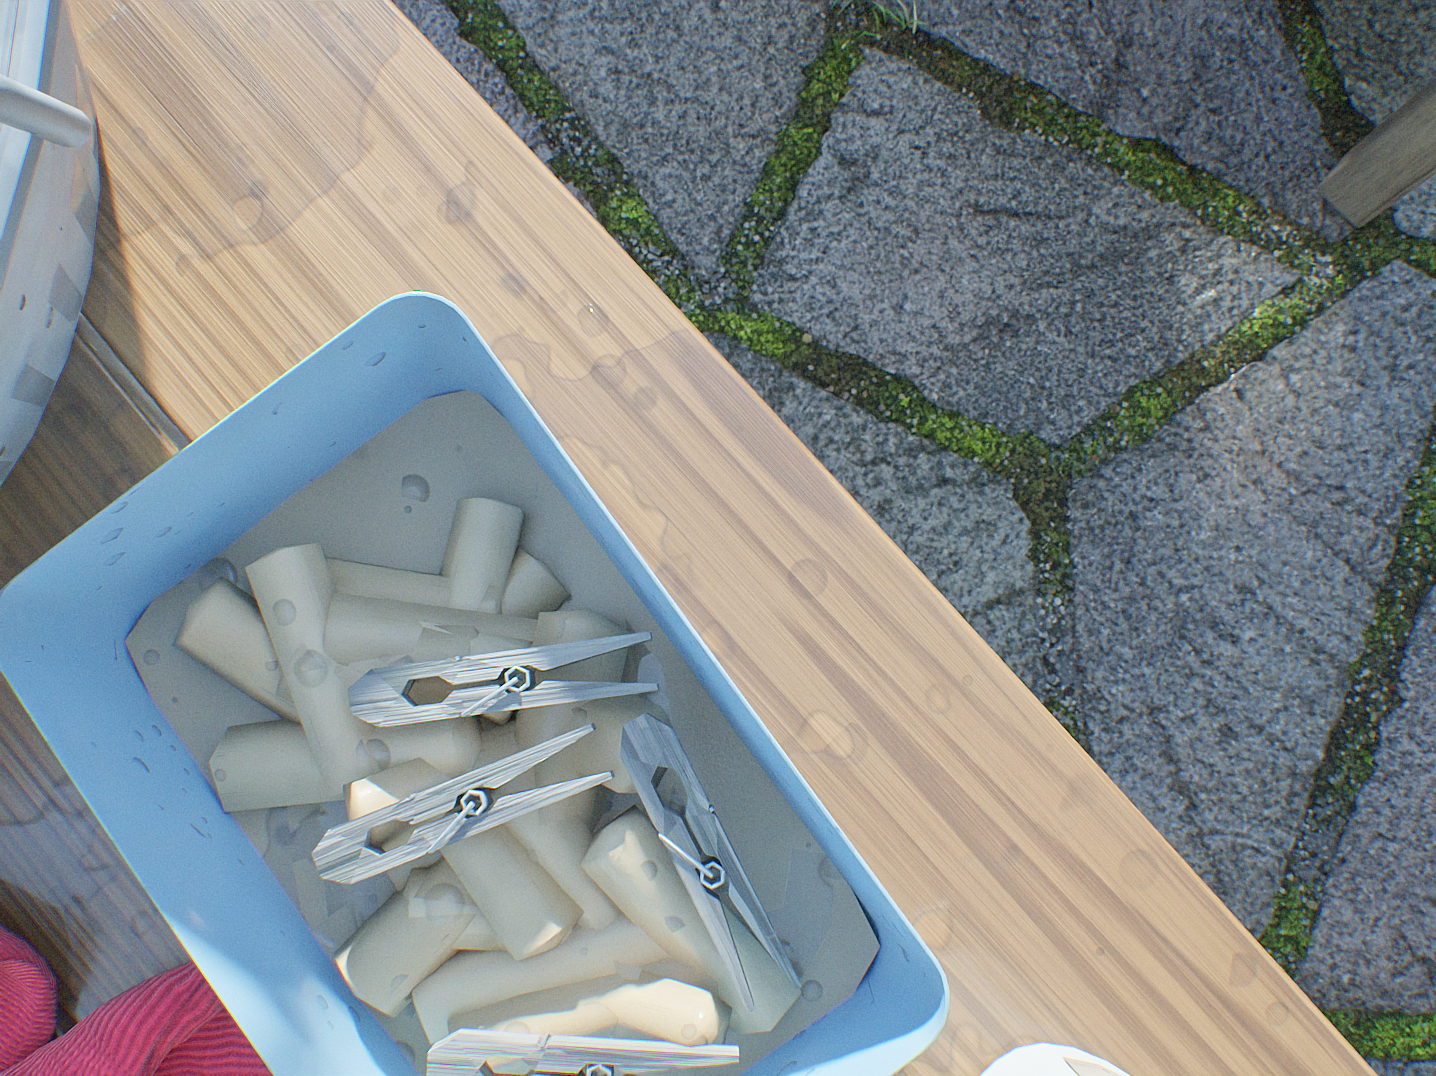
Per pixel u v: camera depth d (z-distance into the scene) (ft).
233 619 1.243
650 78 4.072
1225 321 3.991
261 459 1.226
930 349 3.987
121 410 1.374
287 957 1.214
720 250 4.021
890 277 4.011
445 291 1.385
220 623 1.240
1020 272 4.010
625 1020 1.221
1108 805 1.334
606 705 1.248
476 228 1.392
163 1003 1.237
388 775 1.217
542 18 4.090
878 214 4.030
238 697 1.319
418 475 1.344
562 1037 1.192
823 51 4.080
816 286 4.009
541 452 1.262
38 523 1.363
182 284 1.387
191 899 1.135
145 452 1.370
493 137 1.401
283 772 1.263
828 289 4.008
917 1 4.099
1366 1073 1.307
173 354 1.380
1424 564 3.918
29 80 0.972
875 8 4.095
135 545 1.204
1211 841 3.845
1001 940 1.321
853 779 1.337
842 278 4.011
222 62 1.410
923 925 1.323
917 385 3.978
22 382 1.244
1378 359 3.982
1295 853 3.848
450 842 1.184
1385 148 3.623
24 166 0.971
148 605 1.330
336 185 1.397
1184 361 3.982
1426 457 3.953
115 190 1.397
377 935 1.224
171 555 1.271
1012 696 1.345
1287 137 4.059
